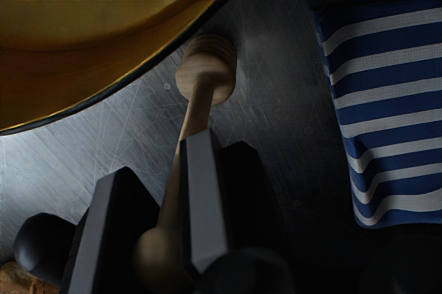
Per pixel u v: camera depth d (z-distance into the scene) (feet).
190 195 0.189
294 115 0.452
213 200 0.177
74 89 0.273
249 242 0.166
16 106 0.286
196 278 0.168
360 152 0.436
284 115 0.456
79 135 0.564
